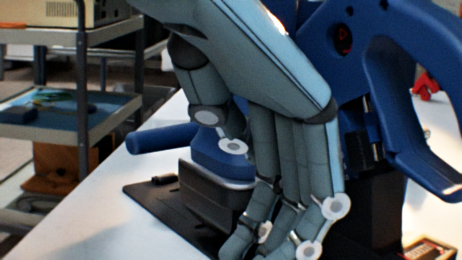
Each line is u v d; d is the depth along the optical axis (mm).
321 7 419
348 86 407
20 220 1645
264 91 233
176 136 514
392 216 416
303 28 437
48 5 1582
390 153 390
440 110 968
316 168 249
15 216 1644
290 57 222
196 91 281
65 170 1887
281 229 307
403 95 408
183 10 209
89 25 1580
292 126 271
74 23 1585
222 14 206
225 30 209
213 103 291
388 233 415
